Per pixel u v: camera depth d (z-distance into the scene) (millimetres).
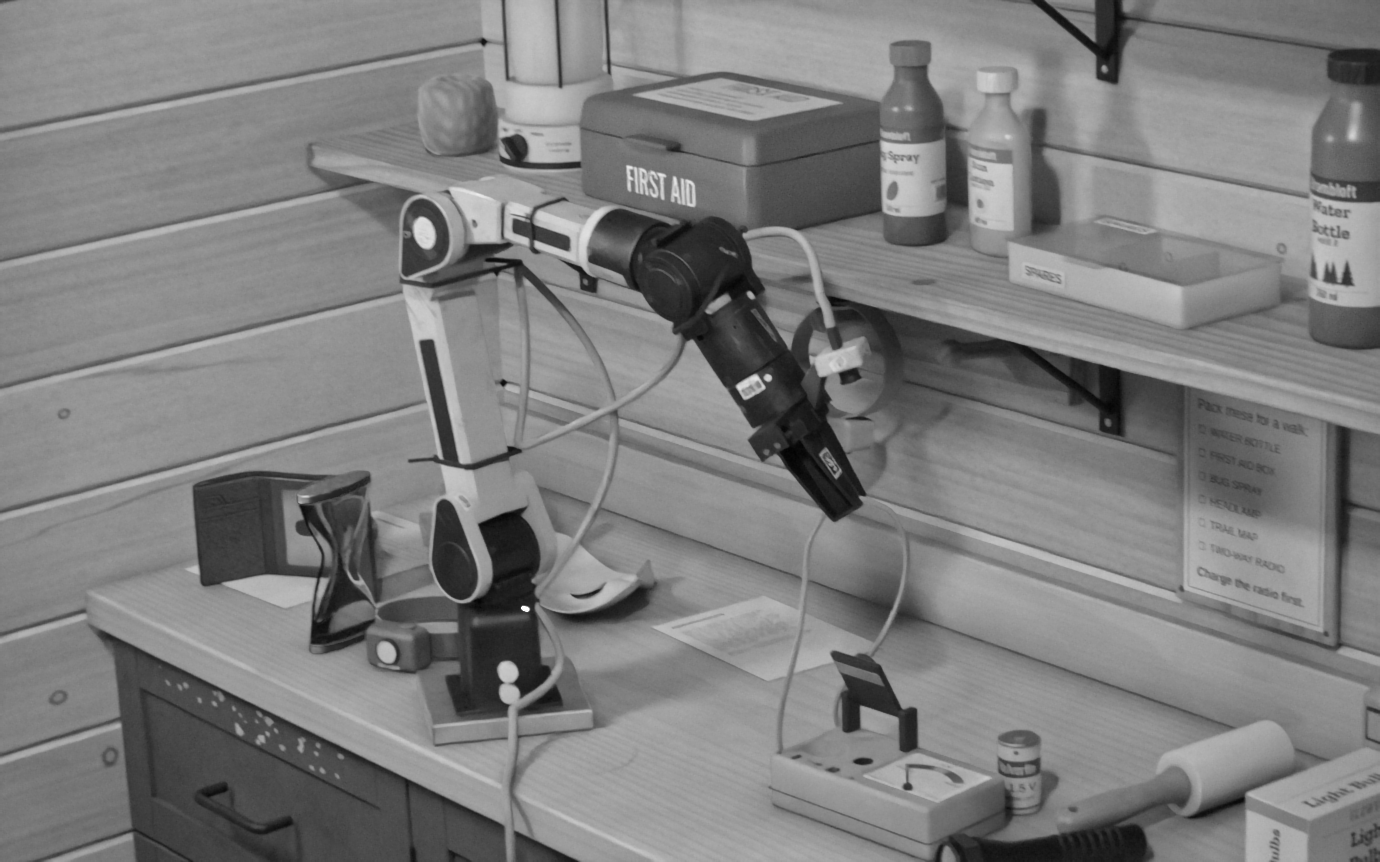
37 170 3077
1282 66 2563
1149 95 2679
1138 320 2489
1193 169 2660
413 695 2890
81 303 3137
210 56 3173
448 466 2782
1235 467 2681
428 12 3325
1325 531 2620
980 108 2836
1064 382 2741
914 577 3009
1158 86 2669
